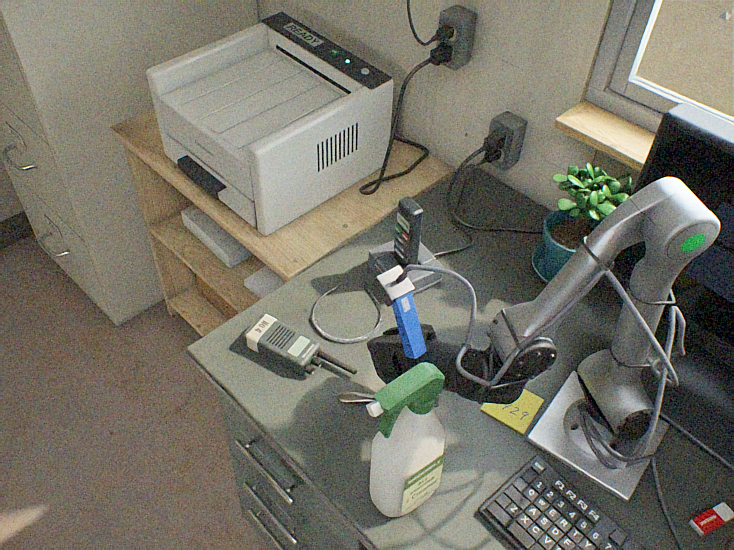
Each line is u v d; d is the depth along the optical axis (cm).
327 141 149.8
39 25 160.0
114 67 177.1
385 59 169.7
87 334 223.4
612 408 105.6
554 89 138.9
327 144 150.4
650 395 121.5
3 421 203.1
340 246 153.1
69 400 207.6
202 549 179.7
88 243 200.2
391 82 154.6
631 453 111.1
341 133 151.8
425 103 166.9
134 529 183.0
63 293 234.4
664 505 109.3
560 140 143.7
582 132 129.5
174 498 188.3
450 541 105.4
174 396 208.7
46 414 204.6
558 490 109.2
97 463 194.7
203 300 223.0
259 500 135.4
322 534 130.3
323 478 111.3
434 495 109.9
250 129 150.2
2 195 237.0
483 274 140.9
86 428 201.7
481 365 93.2
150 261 219.9
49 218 218.0
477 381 91.7
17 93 175.4
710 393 122.2
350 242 146.2
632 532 107.2
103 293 216.6
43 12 159.2
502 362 93.9
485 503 108.0
